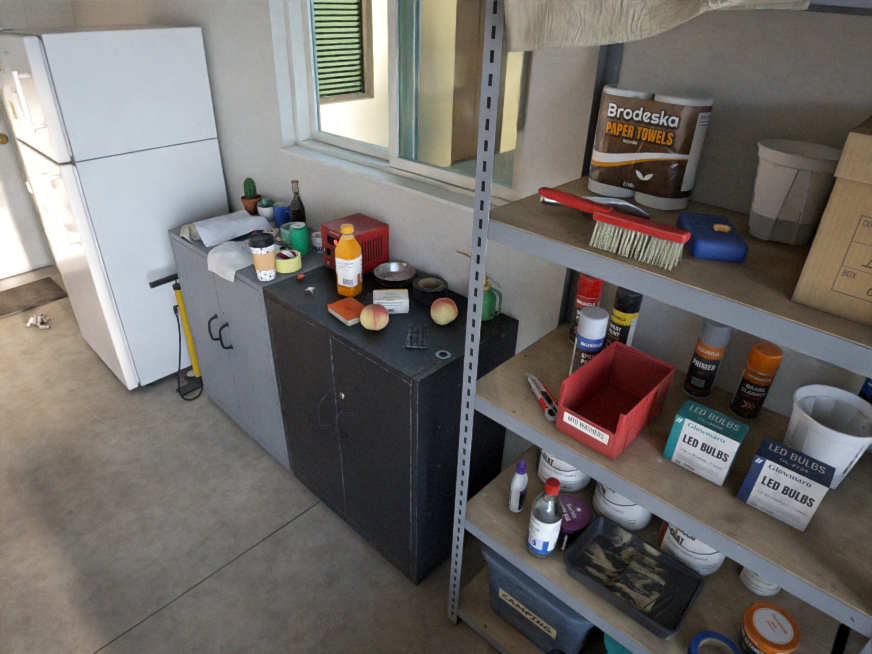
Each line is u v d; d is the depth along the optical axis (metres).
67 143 2.139
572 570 1.335
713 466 1.051
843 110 0.975
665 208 1.145
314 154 2.186
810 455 1.008
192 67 2.374
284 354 1.932
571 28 0.773
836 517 0.990
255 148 2.438
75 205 2.235
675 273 0.876
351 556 1.995
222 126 2.574
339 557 1.990
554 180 1.457
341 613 1.803
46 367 2.932
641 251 0.908
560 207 1.141
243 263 2.025
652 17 0.699
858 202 0.700
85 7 3.240
